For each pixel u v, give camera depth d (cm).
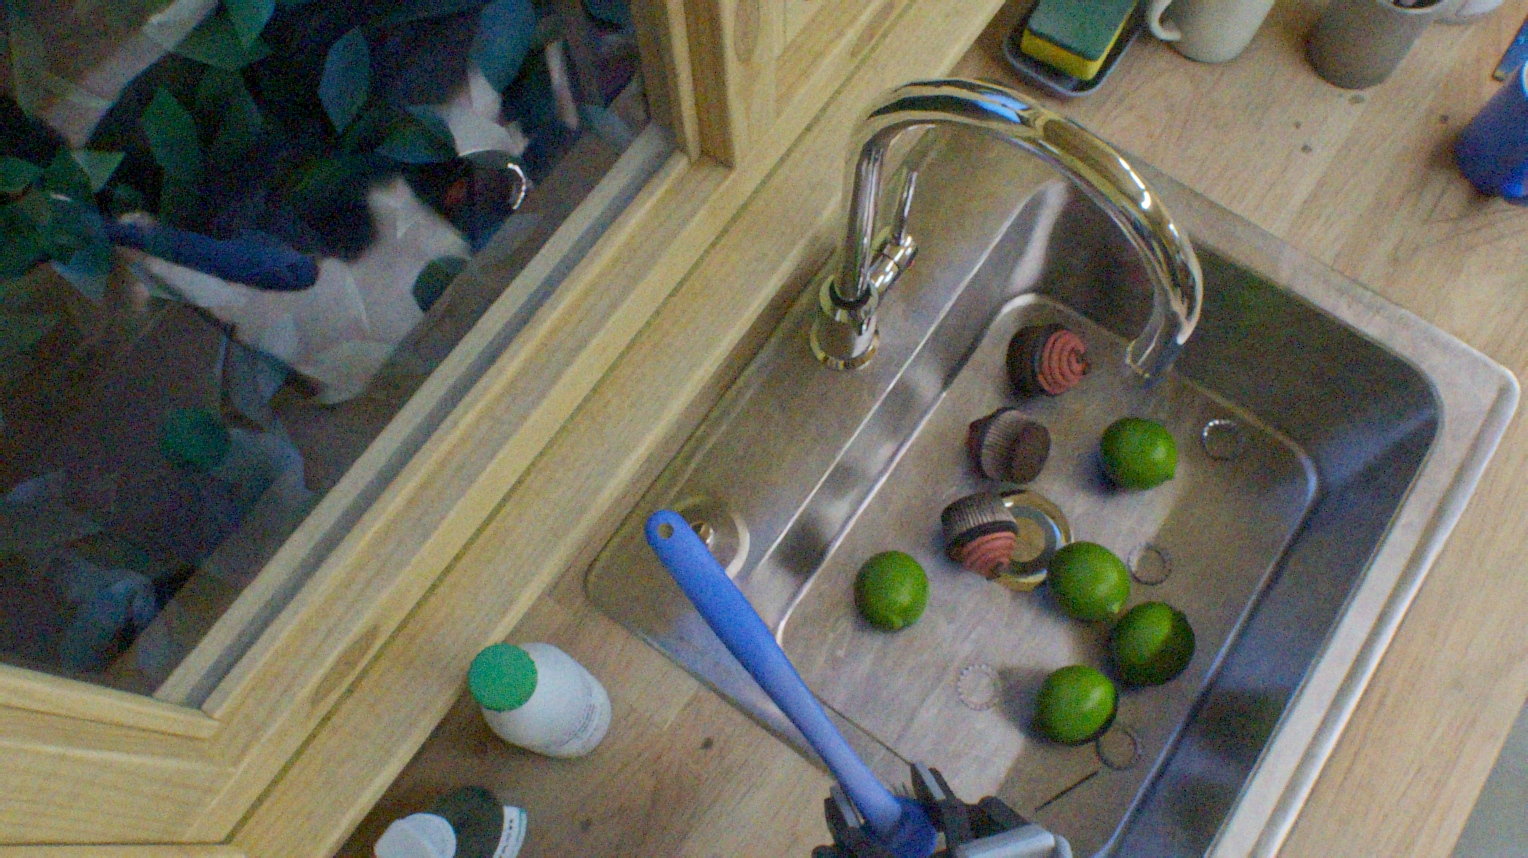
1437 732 77.0
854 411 85.2
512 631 80.4
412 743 63.7
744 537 81.5
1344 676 78.1
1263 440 102.0
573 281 66.3
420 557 62.6
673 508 82.4
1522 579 80.4
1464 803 75.5
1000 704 94.7
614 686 79.0
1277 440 102.0
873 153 61.2
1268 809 75.3
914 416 100.7
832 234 90.5
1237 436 101.9
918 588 92.5
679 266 70.9
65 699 46.7
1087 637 96.4
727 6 56.5
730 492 83.3
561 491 68.1
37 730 44.0
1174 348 58.7
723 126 66.1
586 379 68.5
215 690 58.8
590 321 66.8
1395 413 89.7
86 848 48.1
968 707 94.7
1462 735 76.9
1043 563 98.6
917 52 78.1
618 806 76.3
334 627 61.0
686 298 72.2
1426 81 94.4
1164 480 96.5
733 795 76.4
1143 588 97.8
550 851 75.4
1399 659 78.7
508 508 67.8
